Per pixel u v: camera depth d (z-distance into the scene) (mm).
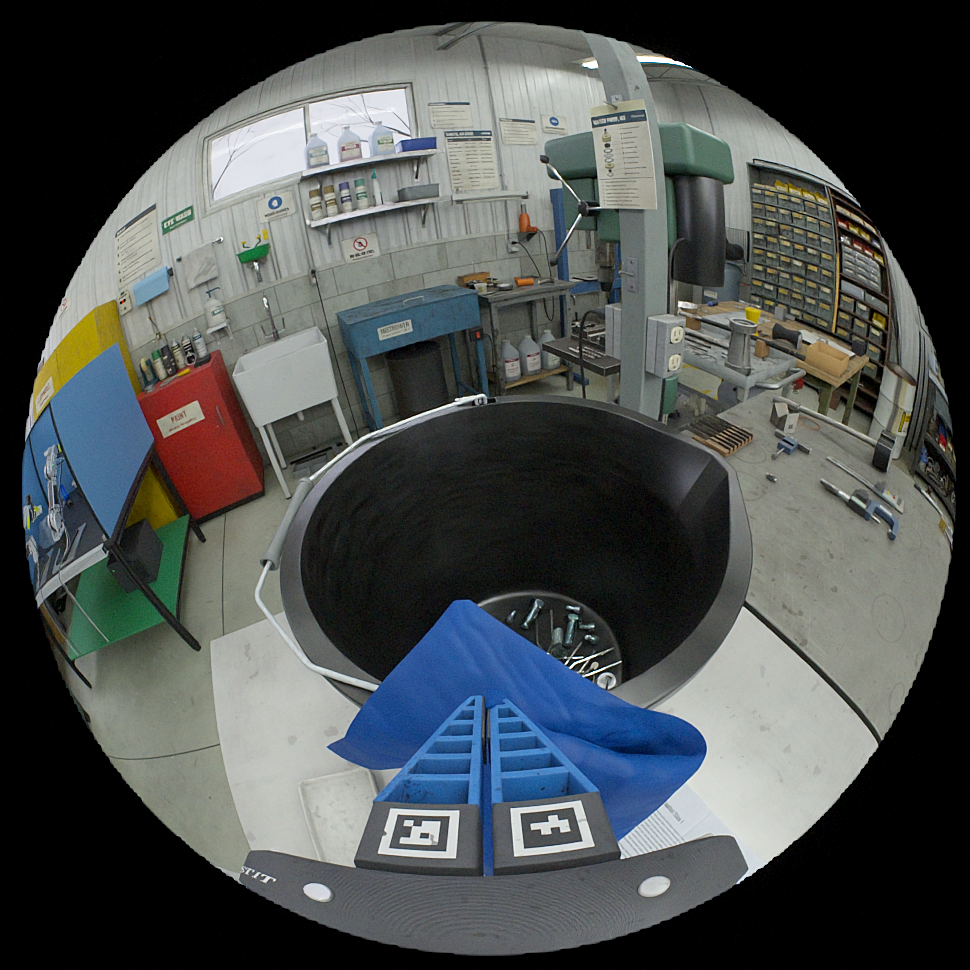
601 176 522
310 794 326
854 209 1368
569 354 1091
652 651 335
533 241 2824
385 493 382
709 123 2339
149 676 1322
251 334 2233
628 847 260
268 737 384
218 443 2052
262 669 465
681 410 1685
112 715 1062
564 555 479
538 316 3213
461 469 428
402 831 66
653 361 646
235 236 1835
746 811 251
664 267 577
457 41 1342
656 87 2234
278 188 1797
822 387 1220
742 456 723
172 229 1545
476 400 408
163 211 1417
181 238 1629
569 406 388
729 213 2939
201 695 1283
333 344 2560
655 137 430
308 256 2158
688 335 1494
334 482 326
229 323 2116
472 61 1682
